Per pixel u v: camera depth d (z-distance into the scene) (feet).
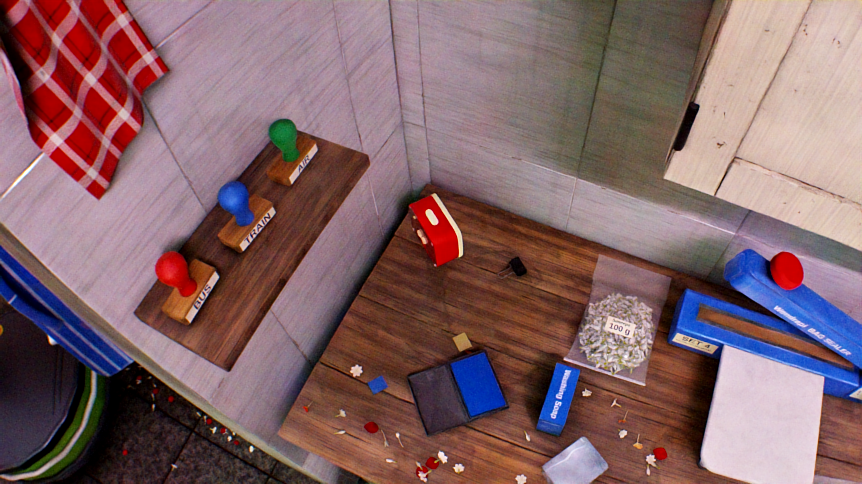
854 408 3.153
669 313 3.380
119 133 1.205
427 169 3.588
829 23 1.120
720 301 3.209
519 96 2.851
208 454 4.378
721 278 3.522
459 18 2.562
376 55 2.681
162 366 1.748
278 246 1.780
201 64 1.541
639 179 3.060
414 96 3.084
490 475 2.644
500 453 2.722
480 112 3.028
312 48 2.127
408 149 3.483
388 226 3.628
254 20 1.714
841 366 3.048
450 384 2.887
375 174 3.172
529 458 2.730
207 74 1.586
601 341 3.073
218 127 1.732
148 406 4.484
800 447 2.716
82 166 1.115
